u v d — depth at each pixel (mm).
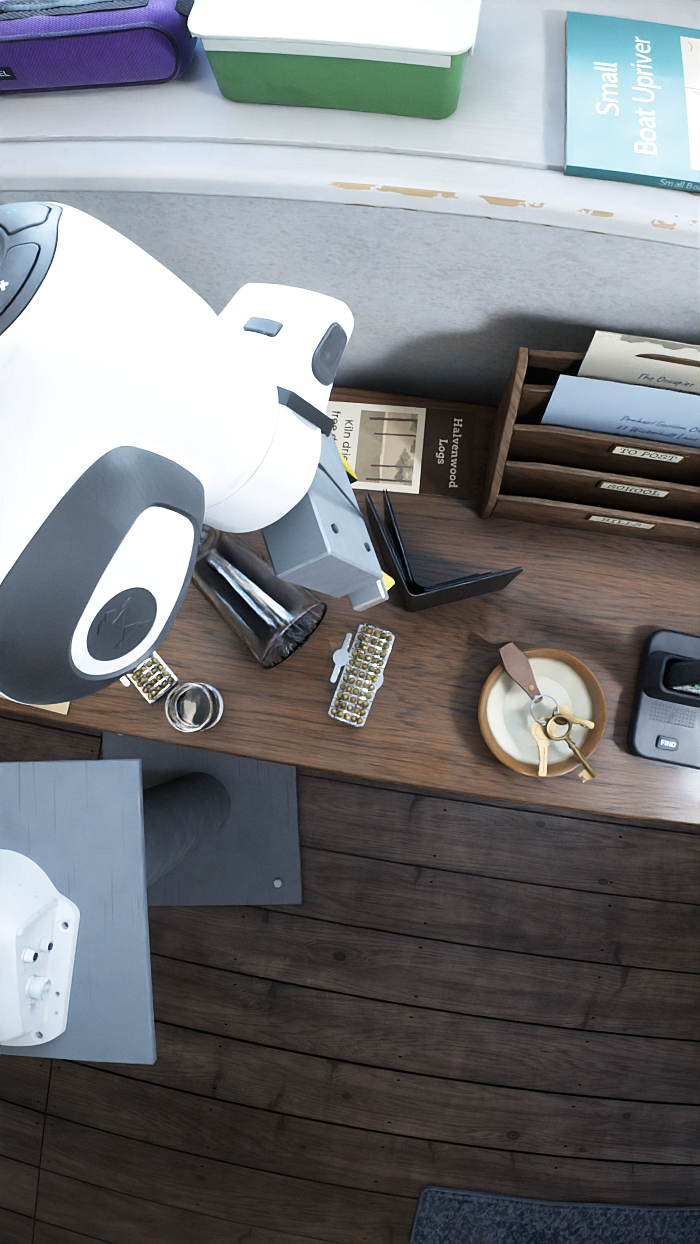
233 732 678
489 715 646
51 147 425
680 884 1354
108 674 251
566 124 391
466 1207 1278
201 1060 1377
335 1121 1336
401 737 664
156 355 216
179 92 423
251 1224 1310
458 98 391
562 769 620
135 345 207
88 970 674
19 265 179
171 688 689
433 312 587
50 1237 1332
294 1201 1313
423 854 1408
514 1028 1338
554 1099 1307
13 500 205
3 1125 1382
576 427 581
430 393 751
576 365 537
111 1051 659
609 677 656
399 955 1380
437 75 364
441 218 463
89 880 688
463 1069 1333
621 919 1354
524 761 636
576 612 668
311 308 314
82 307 189
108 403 210
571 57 395
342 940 1394
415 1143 1316
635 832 1378
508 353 635
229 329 324
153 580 244
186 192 431
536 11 413
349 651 680
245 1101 1356
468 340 624
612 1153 1277
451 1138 1311
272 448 290
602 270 486
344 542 379
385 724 667
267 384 283
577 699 647
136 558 232
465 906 1385
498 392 719
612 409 547
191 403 237
